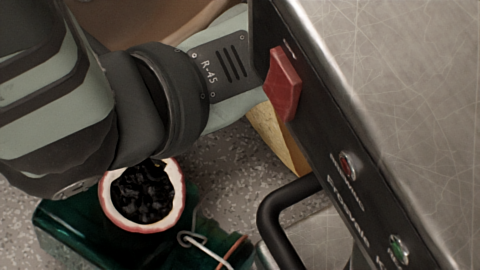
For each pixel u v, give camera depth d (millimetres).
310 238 981
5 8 514
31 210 1046
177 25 1057
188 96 775
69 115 632
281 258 727
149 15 1101
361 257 862
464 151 584
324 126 645
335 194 684
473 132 588
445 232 570
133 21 1100
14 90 582
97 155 739
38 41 551
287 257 726
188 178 1053
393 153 585
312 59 618
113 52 774
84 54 597
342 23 611
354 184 642
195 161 1058
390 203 600
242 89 806
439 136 587
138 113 766
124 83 768
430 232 573
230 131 1068
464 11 612
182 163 1058
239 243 952
